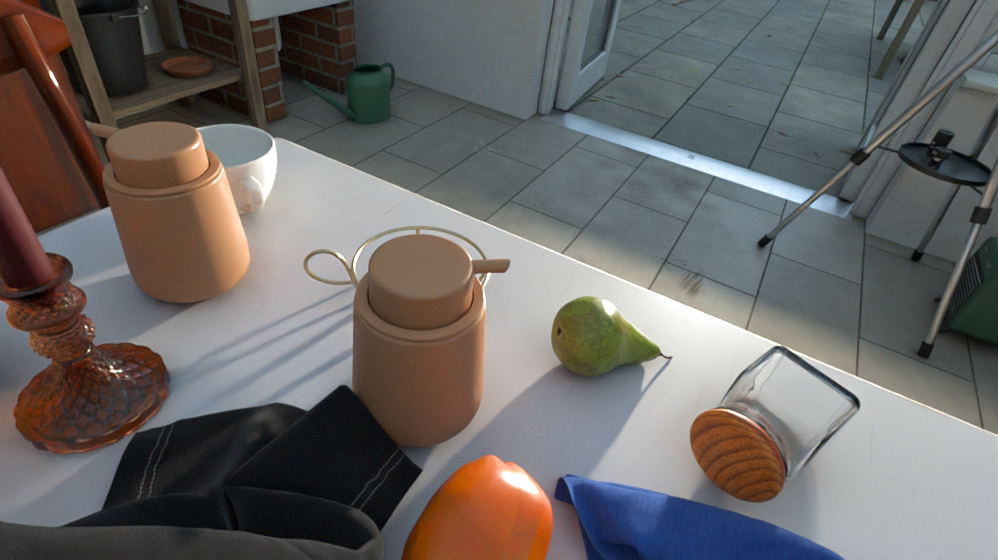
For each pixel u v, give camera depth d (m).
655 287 1.710
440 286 0.299
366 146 2.239
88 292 0.450
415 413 0.333
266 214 0.561
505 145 2.379
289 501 0.282
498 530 0.260
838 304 1.740
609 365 0.414
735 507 0.360
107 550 0.169
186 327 0.432
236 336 0.430
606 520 0.325
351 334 0.444
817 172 2.493
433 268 0.311
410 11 2.632
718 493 0.367
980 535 0.363
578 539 0.333
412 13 2.632
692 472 0.377
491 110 2.662
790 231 2.062
